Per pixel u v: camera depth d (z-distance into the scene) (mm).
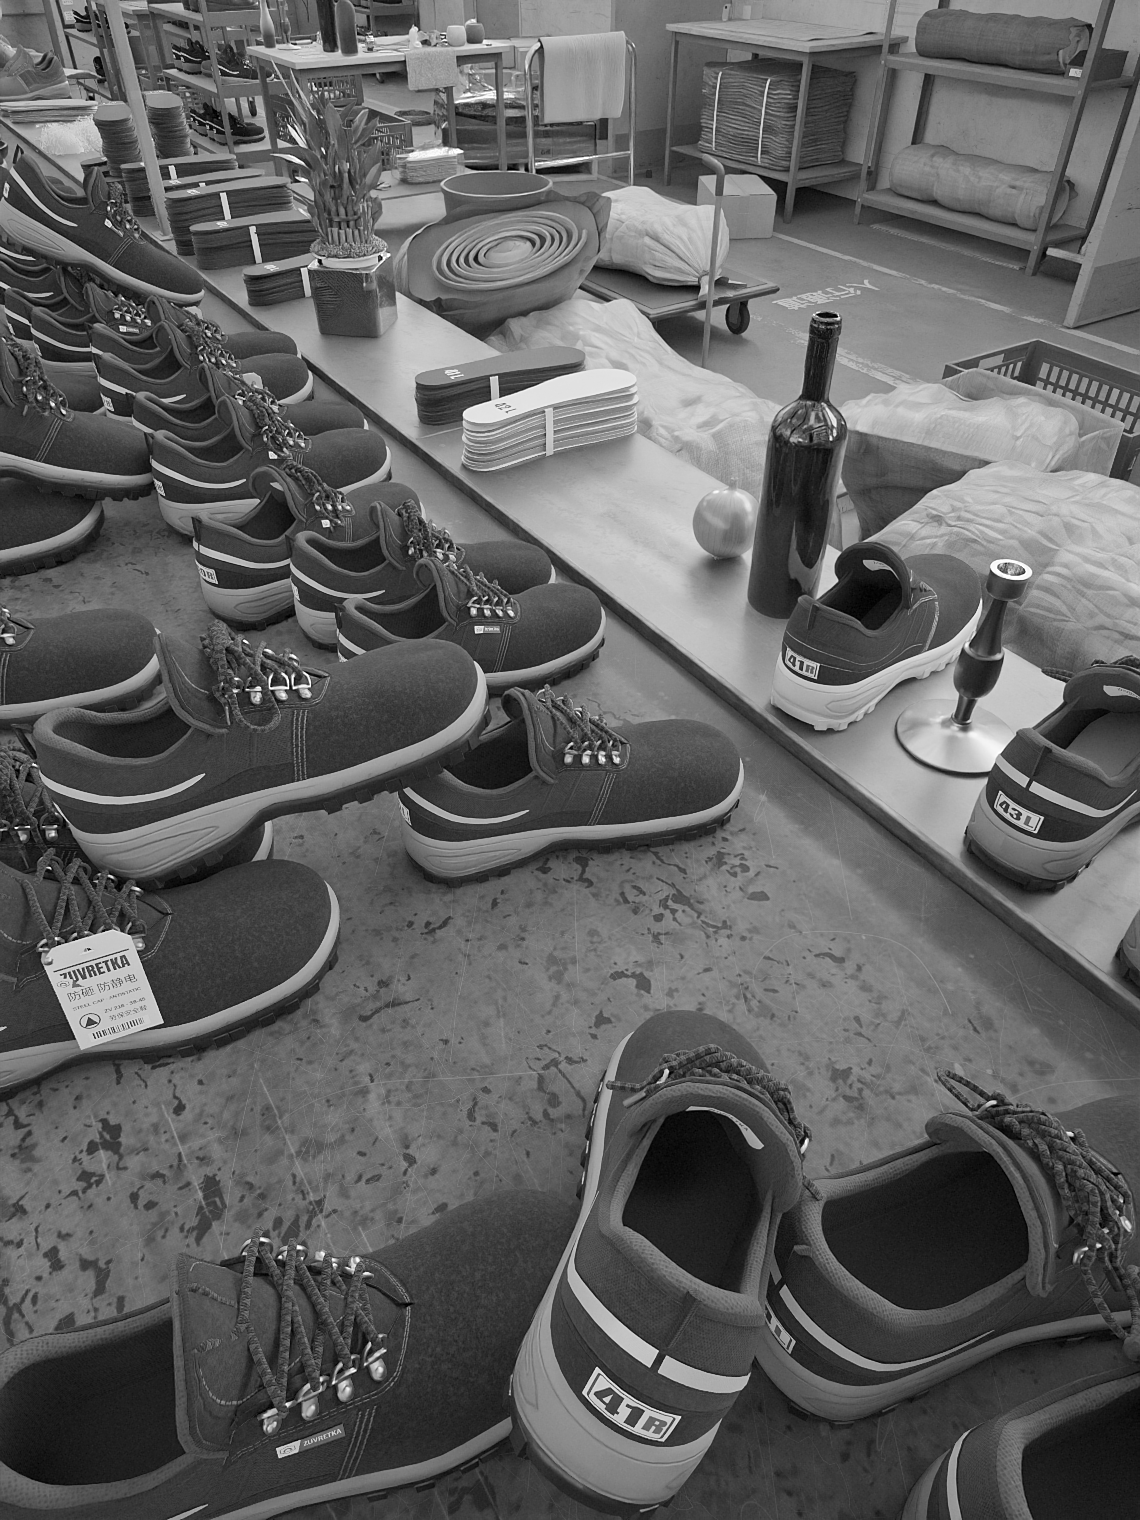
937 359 3736
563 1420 391
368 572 990
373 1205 603
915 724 930
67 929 618
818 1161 623
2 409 1035
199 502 1165
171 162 2328
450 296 2039
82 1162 623
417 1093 658
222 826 665
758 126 5213
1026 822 746
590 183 5880
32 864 695
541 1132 637
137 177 2300
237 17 5089
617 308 2178
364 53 4492
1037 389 2614
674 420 1871
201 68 5612
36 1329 552
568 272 1991
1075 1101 654
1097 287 3893
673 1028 601
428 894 787
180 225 2070
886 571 958
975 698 880
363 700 674
